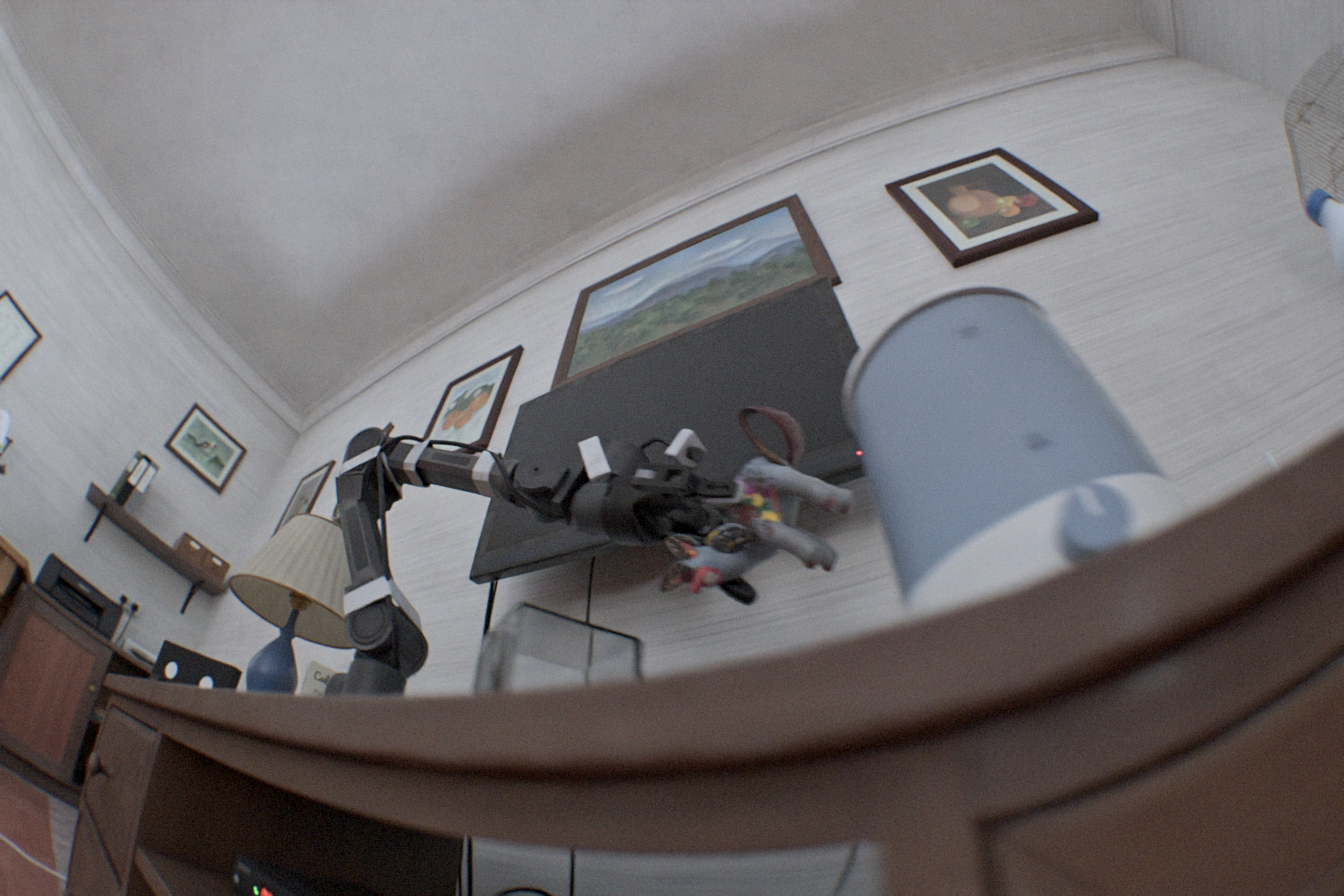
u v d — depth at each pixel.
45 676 0.759
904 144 1.559
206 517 2.033
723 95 1.733
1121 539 0.146
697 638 0.754
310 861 0.359
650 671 0.749
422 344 2.414
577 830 0.124
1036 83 1.499
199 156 1.591
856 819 0.099
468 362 1.960
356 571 0.501
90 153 1.339
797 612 0.711
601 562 0.944
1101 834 0.071
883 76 1.651
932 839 0.088
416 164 1.844
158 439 1.844
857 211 1.375
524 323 1.933
